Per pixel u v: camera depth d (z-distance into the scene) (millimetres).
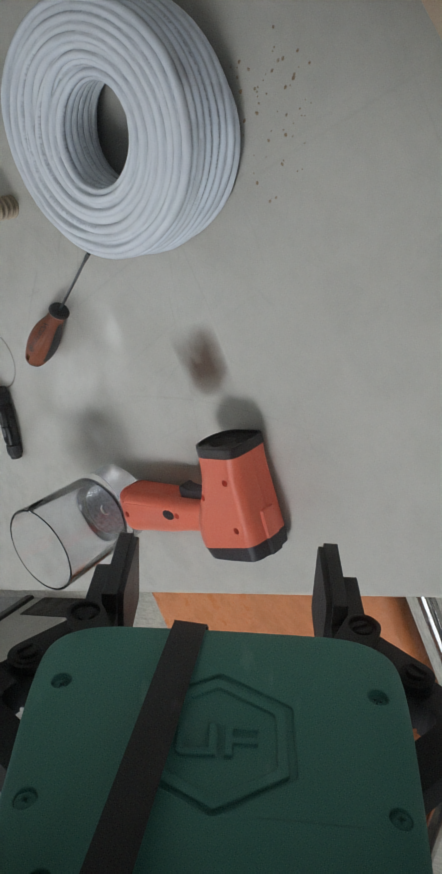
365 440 518
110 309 626
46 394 728
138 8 444
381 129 429
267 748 180
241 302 538
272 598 1056
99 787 167
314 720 188
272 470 582
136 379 639
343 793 169
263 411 565
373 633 243
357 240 464
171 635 211
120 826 151
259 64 460
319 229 478
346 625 243
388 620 940
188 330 581
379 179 441
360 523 548
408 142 422
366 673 205
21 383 747
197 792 166
